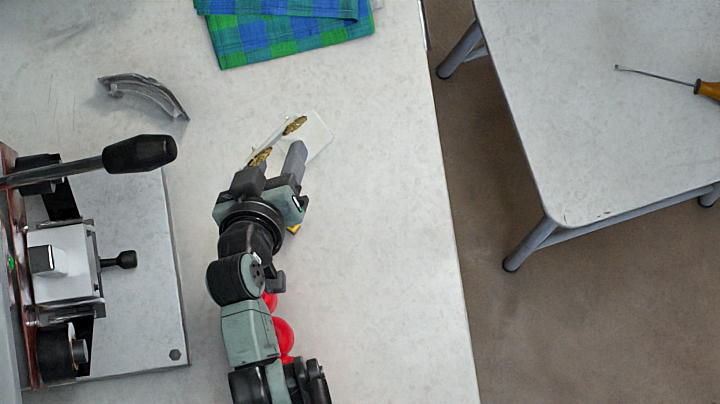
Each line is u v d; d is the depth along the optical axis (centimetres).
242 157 178.2
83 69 179.1
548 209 202.6
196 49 179.3
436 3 266.3
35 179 145.5
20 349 173.4
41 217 174.7
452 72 264.1
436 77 265.1
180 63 179.2
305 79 179.0
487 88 264.9
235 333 147.6
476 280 261.9
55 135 178.4
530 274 262.0
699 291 261.7
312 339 176.3
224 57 178.6
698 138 203.5
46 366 158.5
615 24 204.9
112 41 179.4
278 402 146.1
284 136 167.7
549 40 204.7
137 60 179.2
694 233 262.6
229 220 154.2
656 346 260.9
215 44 178.5
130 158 141.3
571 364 260.6
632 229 262.7
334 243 177.3
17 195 163.3
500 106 264.7
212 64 179.2
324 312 176.5
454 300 176.7
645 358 260.7
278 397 146.2
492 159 263.8
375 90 178.9
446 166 263.7
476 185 263.4
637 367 260.5
